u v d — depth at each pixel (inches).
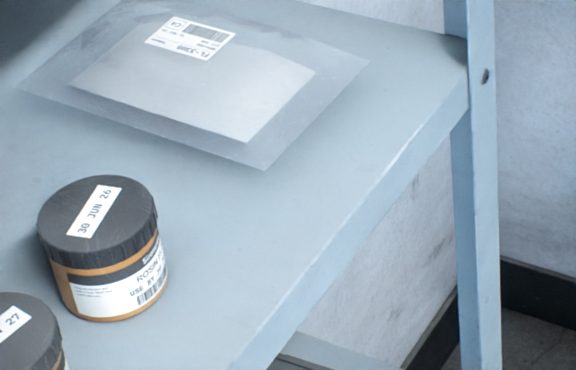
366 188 30.73
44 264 30.08
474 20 33.00
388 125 32.42
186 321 28.16
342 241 30.07
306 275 28.95
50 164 32.87
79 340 28.11
